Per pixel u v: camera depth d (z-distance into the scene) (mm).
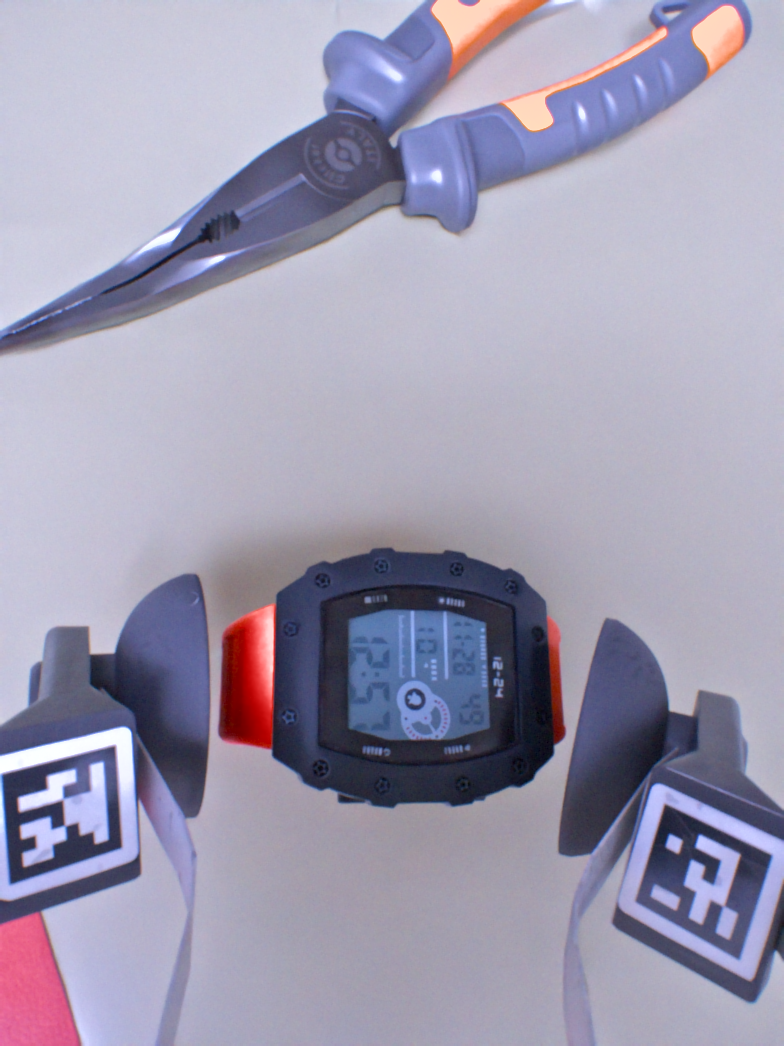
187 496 211
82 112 233
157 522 208
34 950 178
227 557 209
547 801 210
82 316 206
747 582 238
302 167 226
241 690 148
